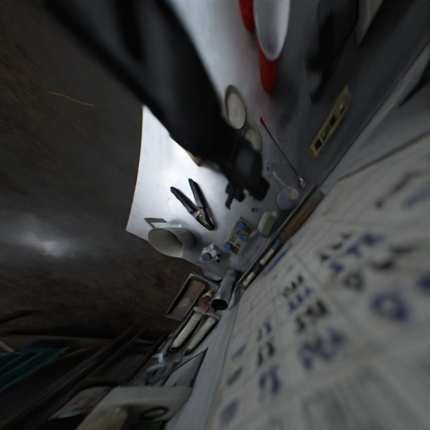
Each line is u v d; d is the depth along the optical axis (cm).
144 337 225.1
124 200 126.1
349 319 12.3
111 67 27.3
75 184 121.1
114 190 122.6
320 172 55.0
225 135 20.6
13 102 104.9
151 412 39.7
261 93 44.4
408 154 19.3
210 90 17.0
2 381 143.4
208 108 17.4
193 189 51.1
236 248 68.2
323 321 14.4
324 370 11.8
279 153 50.7
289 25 41.2
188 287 80.9
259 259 45.6
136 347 223.9
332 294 15.4
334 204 28.4
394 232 13.8
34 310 177.9
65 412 151.3
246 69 42.7
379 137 32.3
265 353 19.6
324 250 21.7
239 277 78.7
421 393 8.0
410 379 8.3
